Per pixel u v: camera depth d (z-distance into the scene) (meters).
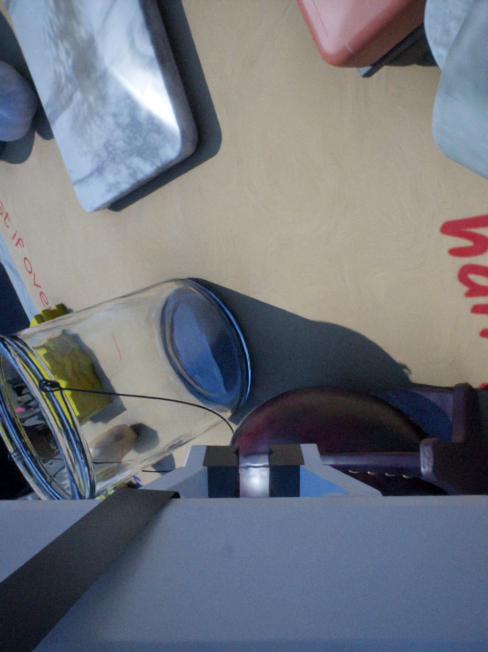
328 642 0.062
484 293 0.186
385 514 0.090
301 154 0.221
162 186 0.300
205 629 0.064
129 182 0.296
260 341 0.288
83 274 0.420
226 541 0.082
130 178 0.294
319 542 0.082
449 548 0.080
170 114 0.249
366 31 0.134
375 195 0.203
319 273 0.239
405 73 0.178
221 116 0.247
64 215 0.406
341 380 0.254
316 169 0.219
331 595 0.070
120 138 0.286
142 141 0.273
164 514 0.091
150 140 0.268
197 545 0.082
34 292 0.516
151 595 0.070
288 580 0.073
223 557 0.078
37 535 0.085
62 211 0.405
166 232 0.315
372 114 0.192
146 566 0.077
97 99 0.288
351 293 0.230
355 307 0.231
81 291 0.435
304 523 0.087
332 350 0.251
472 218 0.179
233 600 0.069
